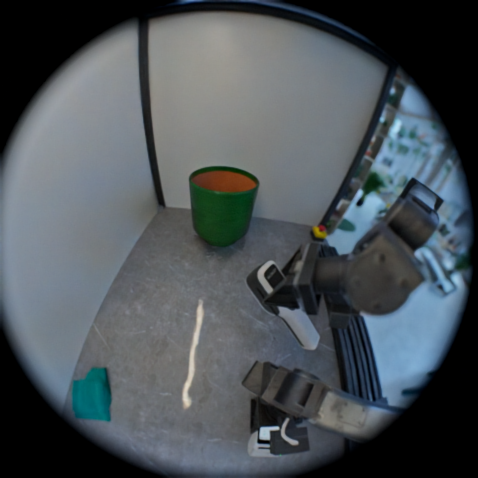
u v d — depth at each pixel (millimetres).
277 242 716
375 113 351
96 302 382
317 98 387
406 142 4405
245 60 323
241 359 360
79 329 294
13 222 125
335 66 278
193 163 644
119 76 259
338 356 349
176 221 750
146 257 573
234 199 416
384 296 82
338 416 86
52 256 227
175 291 490
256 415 201
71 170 246
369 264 95
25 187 139
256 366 227
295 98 405
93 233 365
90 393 201
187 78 376
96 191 350
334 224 2165
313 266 188
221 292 509
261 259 632
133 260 553
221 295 501
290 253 673
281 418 168
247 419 241
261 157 603
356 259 103
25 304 145
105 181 379
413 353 862
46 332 184
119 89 287
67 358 225
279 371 201
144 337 366
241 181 586
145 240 637
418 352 849
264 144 559
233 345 388
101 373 247
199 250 632
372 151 1298
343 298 184
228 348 380
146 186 637
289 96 404
